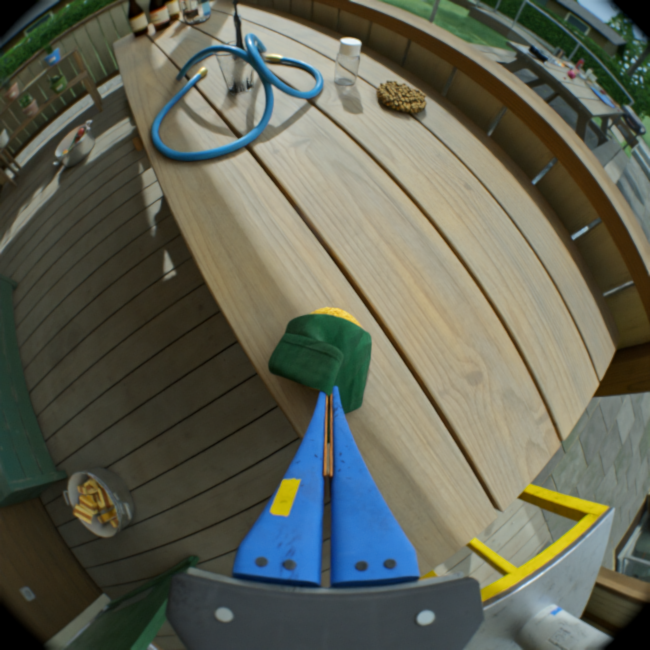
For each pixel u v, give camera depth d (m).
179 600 0.050
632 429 1.138
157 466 0.986
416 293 0.300
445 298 0.302
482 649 0.153
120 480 0.933
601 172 0.258
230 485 0.999
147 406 1.041
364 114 0.362
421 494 0.253
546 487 1.045
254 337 0.279
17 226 1.184
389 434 0.266
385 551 0.079
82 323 1.091
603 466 1.071
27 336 1.037
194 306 1.151
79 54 0.893
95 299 1.122
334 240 0.308
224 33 0.441
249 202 0.312
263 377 0.271
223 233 0.302
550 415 0.284
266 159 0.329
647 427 1.146
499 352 0.292
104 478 0.848
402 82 0.399
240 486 1.001
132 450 0.990
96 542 0.827
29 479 0.622
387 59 0.422
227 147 0.318
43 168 1.312
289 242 0.303
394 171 0.337
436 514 0.248
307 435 0.144
